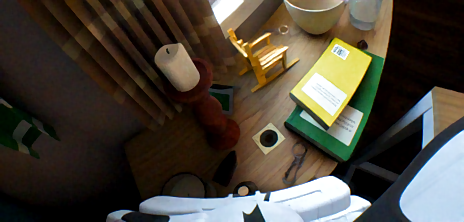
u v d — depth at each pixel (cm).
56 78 35.2
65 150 41.7
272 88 32.6
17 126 34.2
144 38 27.5
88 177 48.2
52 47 33.1
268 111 29.5
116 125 43.6
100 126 42.3
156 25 27.5
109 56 28.8
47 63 33.7
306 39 34.1
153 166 34.9
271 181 18.3
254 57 30.7
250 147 26.3
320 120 17.3
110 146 45.7
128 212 8.2
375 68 13.0
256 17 47.8
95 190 52.2
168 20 28.1
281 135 23.7
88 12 24.9
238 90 38.3
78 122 40.0
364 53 15.8
